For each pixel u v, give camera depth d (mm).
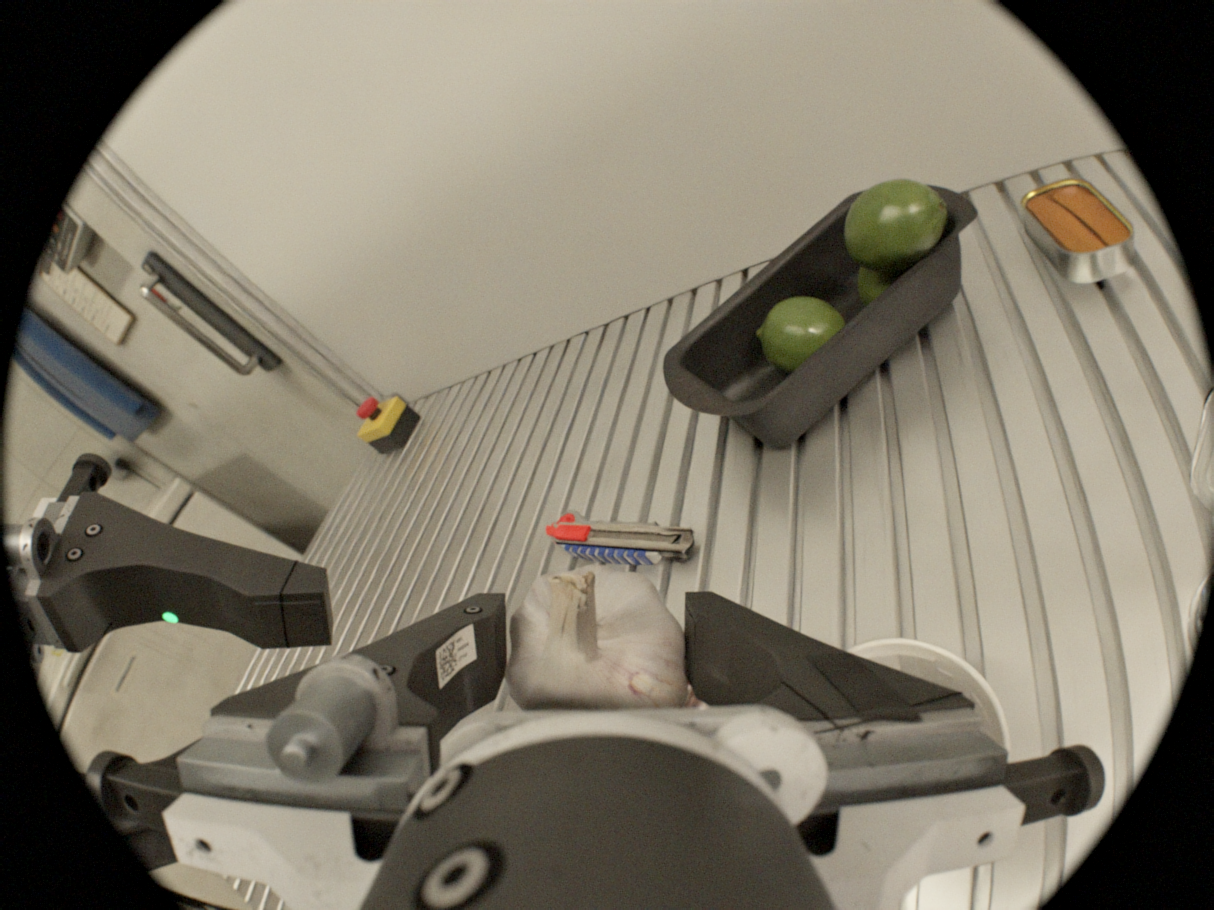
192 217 703
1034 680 235
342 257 716
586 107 493
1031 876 187
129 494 1864
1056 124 391
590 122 505
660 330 627
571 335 743
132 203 647
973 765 78
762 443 445
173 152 612
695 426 505
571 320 721
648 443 510
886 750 82
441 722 126
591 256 633
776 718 67
